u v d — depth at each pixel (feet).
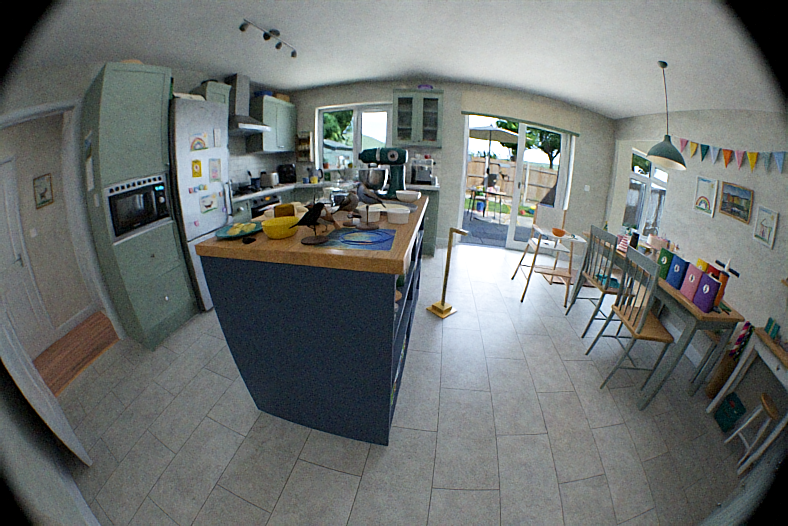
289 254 2.118
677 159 2.581
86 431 1.650
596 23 2.101
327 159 11.542
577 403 3.570
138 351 4.138
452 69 7.360
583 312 6.534
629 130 6.440
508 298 7.417
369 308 2.188
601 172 8.749
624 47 2.318
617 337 4.289
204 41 3.397
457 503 2.320
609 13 1.556
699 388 2.560
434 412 3.812
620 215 9.273
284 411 3.365
